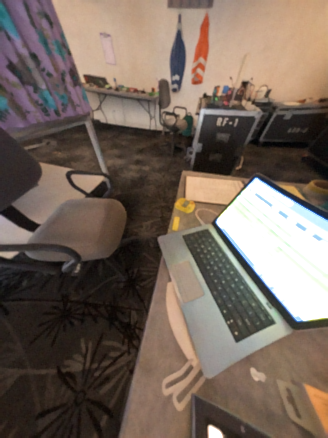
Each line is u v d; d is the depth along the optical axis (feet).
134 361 2.576
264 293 1.121
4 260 1.878
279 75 9.659
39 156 7.799
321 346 1.001
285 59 9.276
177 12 8.882
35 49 2.803
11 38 2.545
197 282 1.157
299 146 10.728
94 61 10.872
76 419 2.269
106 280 3.459
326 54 9.104
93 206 2.925
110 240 2.470
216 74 9.969
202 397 0.798
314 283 0.919
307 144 10.984
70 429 2.232
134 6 9.100
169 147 10.034
